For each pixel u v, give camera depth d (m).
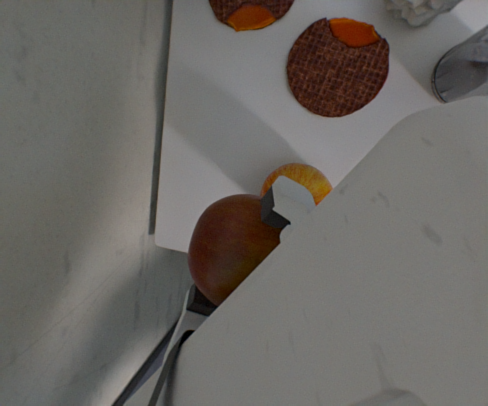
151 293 0.406
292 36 0.287
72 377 0.270
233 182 0.324
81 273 0.259
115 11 0.246
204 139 0.324
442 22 0.257
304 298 0.052
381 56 0.268
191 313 0.145
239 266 0.112
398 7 0.244
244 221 0.119
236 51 0.302
